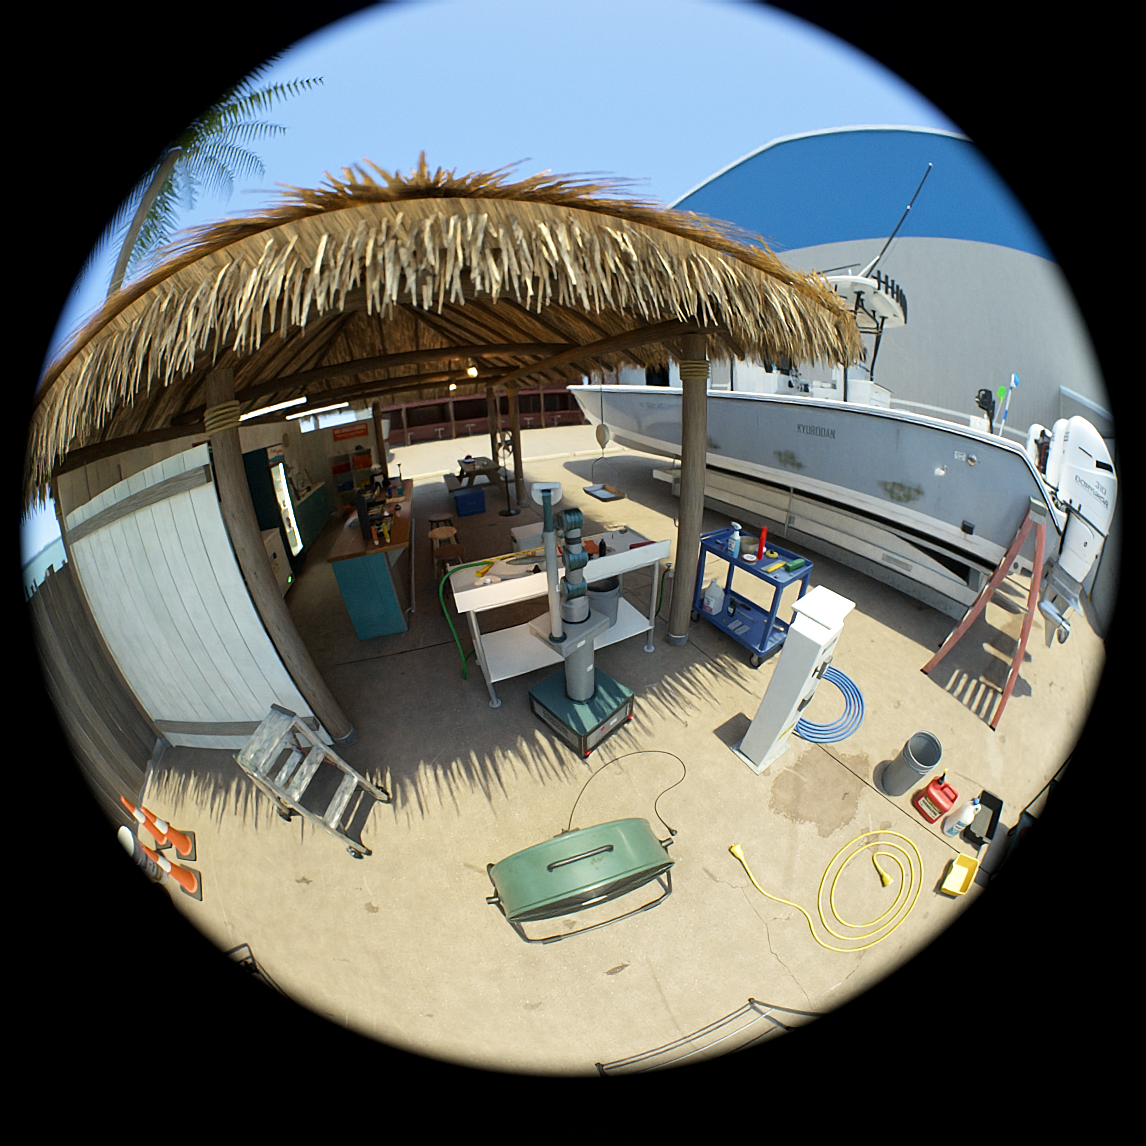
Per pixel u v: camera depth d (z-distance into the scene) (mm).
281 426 5033
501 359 6224
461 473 7972
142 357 331
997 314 3163
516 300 3504
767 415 3589
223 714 1220
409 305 4998
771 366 4534
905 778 873
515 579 1953
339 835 920
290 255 504
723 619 2722
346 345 5221
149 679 840
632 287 960
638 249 928
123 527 684
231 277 438
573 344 3835
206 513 1028
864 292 2503
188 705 1053
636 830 855
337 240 562
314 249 545
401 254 634
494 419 8048
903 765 928
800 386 4613
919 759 948
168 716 932
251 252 427
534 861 718
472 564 2278
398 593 3019
